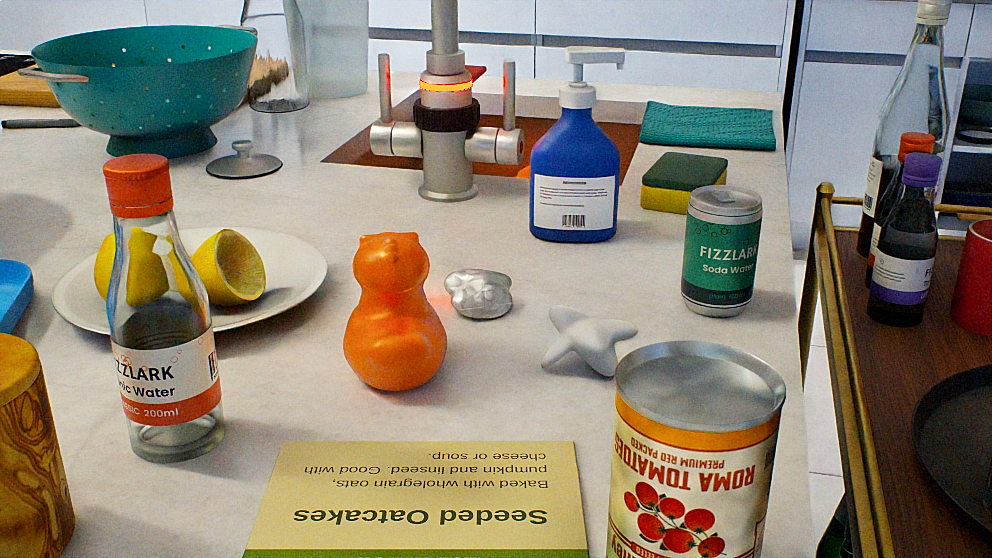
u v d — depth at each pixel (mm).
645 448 409
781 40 2816
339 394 624
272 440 577
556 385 634
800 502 522
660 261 819
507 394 624
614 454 435
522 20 2974
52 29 3383
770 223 900
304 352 675
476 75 988
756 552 434
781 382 422
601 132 830
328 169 1048
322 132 1180
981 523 670
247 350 678
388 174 1032
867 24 2843
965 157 3340
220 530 502
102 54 1165
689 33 2870
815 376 2476
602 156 823
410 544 486
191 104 1033
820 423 2278
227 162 1046
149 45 1192
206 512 515
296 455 556
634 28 2903
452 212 927
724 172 965
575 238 851
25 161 1075
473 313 716
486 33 3065
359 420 596
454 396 622
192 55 1198
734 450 397
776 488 534
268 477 543
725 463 399
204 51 1194
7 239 866
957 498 722
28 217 916
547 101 1343
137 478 543
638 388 428
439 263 816
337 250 842
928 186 931
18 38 3430
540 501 517
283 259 797
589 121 824
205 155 1095
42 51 1084
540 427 589
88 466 553
